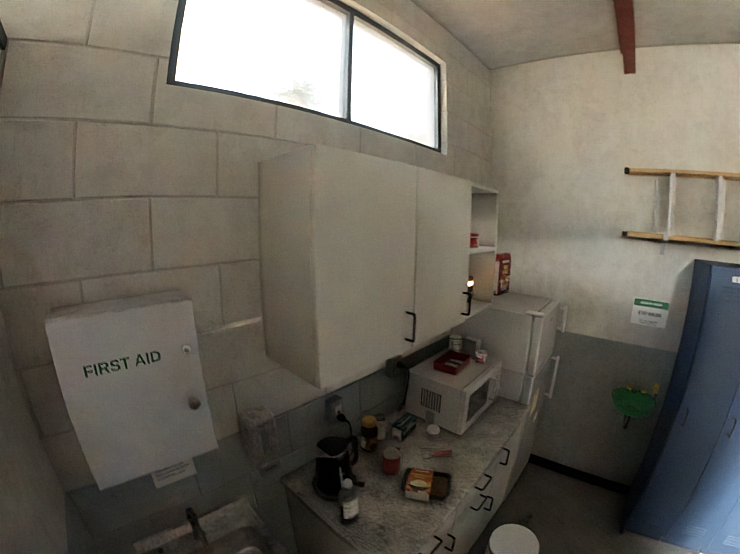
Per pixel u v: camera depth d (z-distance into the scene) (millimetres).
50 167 522
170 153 749
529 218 2150
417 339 1188
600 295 1859
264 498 1100
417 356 1803
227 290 939
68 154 549
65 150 542
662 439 1340
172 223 786
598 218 1815
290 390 1163
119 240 682
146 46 628
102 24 524
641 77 1450
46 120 490
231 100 851
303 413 1221
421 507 1018
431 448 1368
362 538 880
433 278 1218
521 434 1764
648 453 1553
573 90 1774
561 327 2067
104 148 615
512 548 1165
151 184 725
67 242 580
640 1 1011
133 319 614
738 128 1106
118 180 657
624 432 1761
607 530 1470
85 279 624
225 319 943
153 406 656
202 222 853
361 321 946
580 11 1243
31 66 427
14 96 416
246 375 1016
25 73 421
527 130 2055
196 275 858
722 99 1135
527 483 2050
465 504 1169
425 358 1874
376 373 1542
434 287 1232
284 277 906
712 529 996
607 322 1837
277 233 908
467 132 1957
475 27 1596
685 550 1114
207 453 914
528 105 2013
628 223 1683
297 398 1192
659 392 1598
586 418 1959
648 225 1596
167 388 684
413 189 1059
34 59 427
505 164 2214
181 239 812
